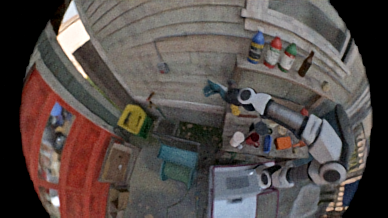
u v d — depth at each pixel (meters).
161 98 1.382
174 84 1.075
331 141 0.089
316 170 0.130
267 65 0.463
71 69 0.502
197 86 1.023
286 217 0.719
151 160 1.559
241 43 0.531
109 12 0.339
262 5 0.245
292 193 0.930
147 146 1.691
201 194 1.236
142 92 1.349
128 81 1.175
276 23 0.285
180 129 1.792
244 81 0.808
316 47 0.245
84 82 0.745
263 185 0.454
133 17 0.436
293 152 0.613
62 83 0.438
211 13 0.402
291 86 0.640
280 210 0.843
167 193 1.274
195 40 0.598
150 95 1.229
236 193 0.233
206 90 0.527
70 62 0.453
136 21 0.475
